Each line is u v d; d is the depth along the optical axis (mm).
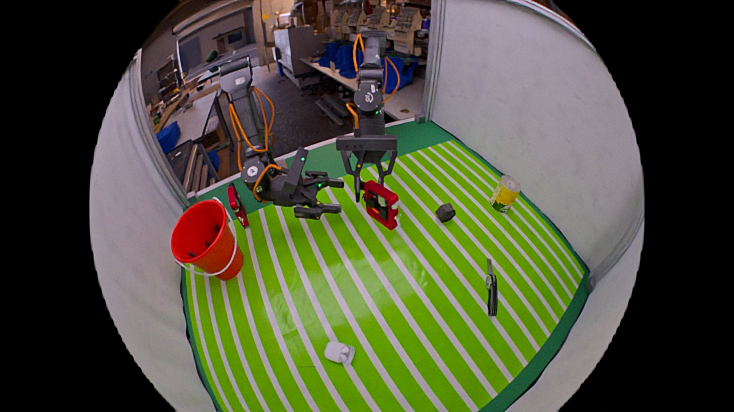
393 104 1518
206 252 369
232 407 268
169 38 2886
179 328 358
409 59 1616
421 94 1684
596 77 214
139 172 380
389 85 1747
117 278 172
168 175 544
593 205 420
